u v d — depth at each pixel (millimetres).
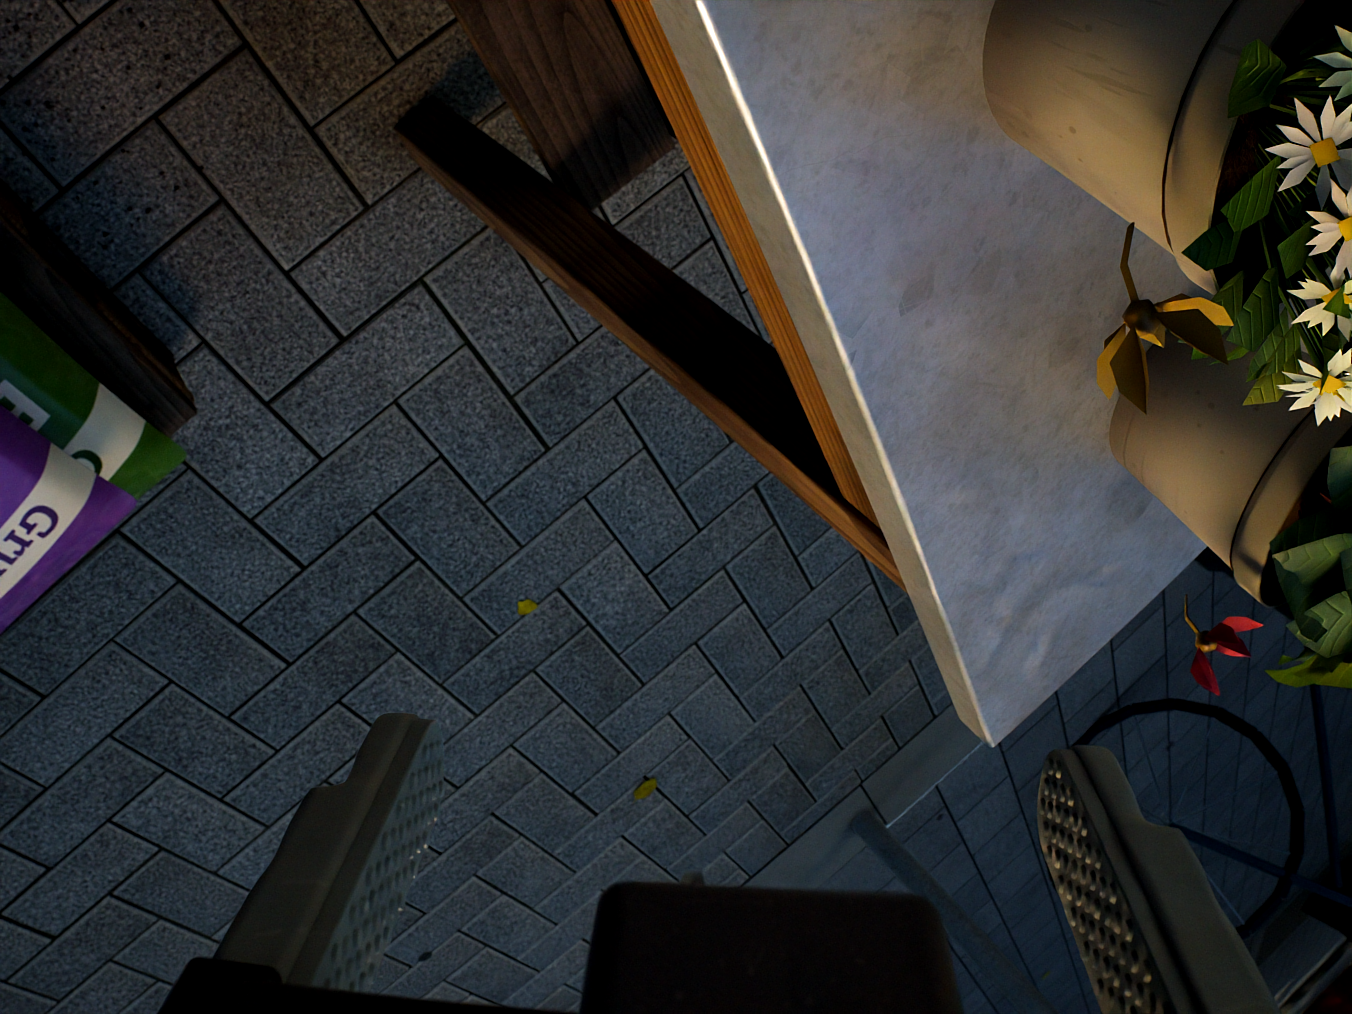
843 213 351
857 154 340
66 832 1422
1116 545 589
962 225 384
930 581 503
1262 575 499
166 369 1064
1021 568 543
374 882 162
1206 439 465
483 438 1452
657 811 2173
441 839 1862
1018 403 462
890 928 99
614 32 941
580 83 952
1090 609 615
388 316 1279
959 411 442
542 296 1381
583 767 1962
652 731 2015
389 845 169
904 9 318
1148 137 293
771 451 741
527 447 1500
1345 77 229
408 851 181
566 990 2393
